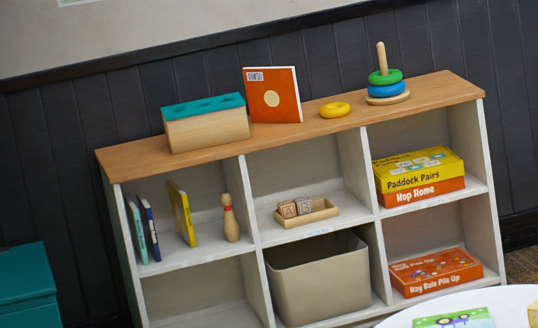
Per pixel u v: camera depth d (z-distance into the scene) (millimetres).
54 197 4461
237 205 4462
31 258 4276
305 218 4426
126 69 4459
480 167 4544
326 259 4420
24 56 4362
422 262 4670
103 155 4381
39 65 4380
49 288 4030
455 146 4731
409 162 4553
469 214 4739
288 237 4359
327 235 4673
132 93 4476
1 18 4323
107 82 4450
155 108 4505
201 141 4295
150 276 4567
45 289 4027
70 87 4418
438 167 4477
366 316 4475
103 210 4512
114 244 4540
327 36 4621
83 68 4401
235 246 4341
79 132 4449
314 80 4633
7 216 4430
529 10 4800
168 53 4467
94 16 4402
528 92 4851
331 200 4603
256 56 4566
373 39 4666
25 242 4459
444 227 4822
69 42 4394
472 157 4596
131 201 4340
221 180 4579
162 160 4248
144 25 4450
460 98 4428
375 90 4456
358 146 4420
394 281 4603
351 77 4666
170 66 4496
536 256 4849
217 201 4587
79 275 4527
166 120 4255
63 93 4415
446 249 4743
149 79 4484
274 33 4551
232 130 4310
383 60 4470
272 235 4385
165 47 4461
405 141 4731
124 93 4469
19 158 4412
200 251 4342
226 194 4352
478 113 4463
